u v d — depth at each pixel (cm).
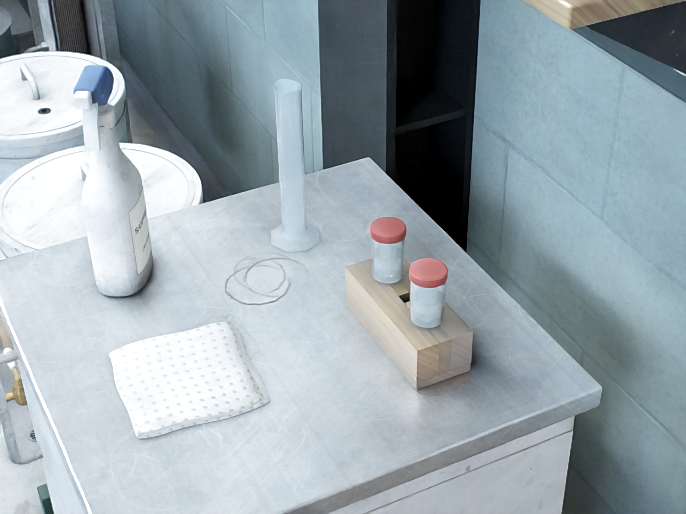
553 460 132.4
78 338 134.6
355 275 133.9
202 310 138.4
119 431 122.2
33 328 136.2
